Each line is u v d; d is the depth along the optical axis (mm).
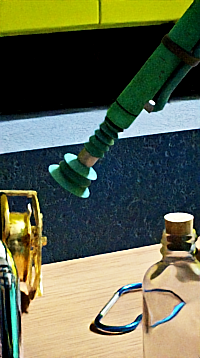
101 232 816
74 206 800
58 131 835
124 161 811
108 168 806
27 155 773
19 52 1131
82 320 684
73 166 689
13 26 857
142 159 818
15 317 376
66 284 750
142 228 832
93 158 691
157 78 664
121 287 727
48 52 1146
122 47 1186
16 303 375
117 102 676
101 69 1162
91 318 687
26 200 781
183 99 963
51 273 774
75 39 1158
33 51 1138
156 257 804
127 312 696
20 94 1009
